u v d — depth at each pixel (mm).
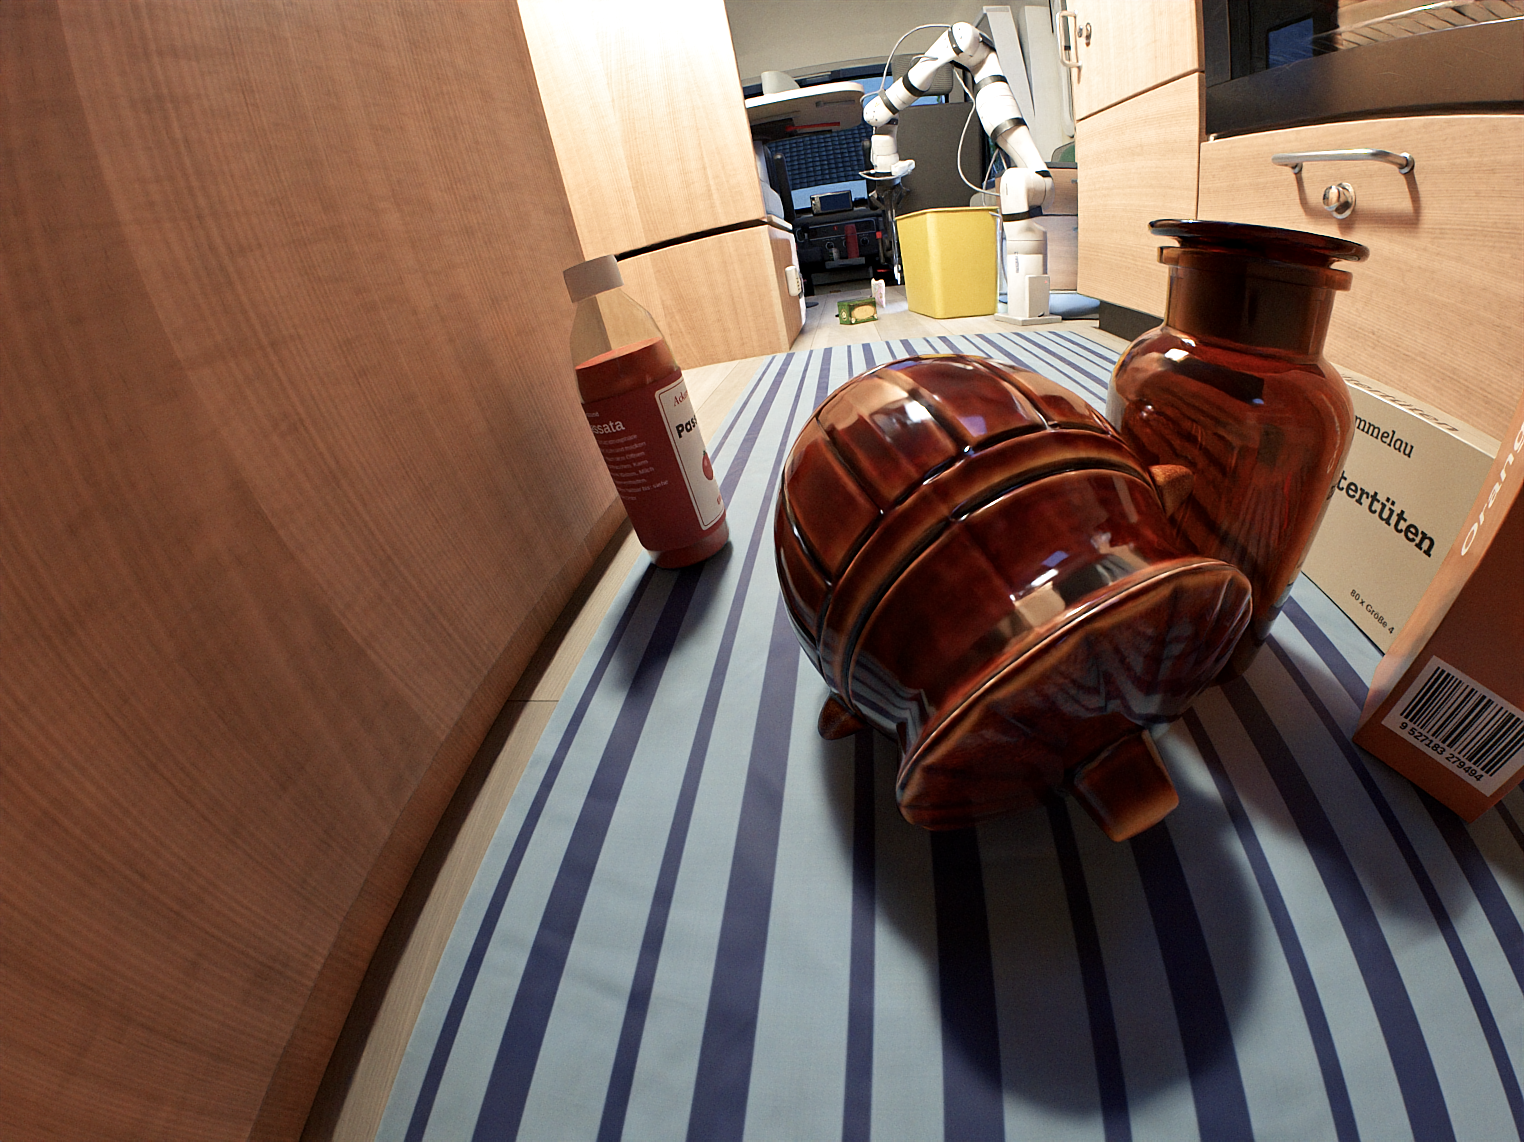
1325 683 182
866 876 173
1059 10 512
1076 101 606
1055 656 93
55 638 58
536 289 286
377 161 147
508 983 152
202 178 77
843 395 169
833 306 1649
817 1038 131
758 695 255
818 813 198
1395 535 167
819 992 143
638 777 226
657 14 563
